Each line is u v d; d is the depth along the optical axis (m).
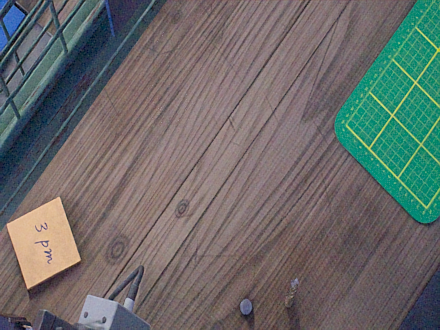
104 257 1.612
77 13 0.865
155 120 1.648
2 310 1.599
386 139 1.640
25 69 1.659
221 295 1.602
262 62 1.664
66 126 1.059
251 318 1.597
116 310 1.352
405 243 1.616
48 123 0.850
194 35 1.672
